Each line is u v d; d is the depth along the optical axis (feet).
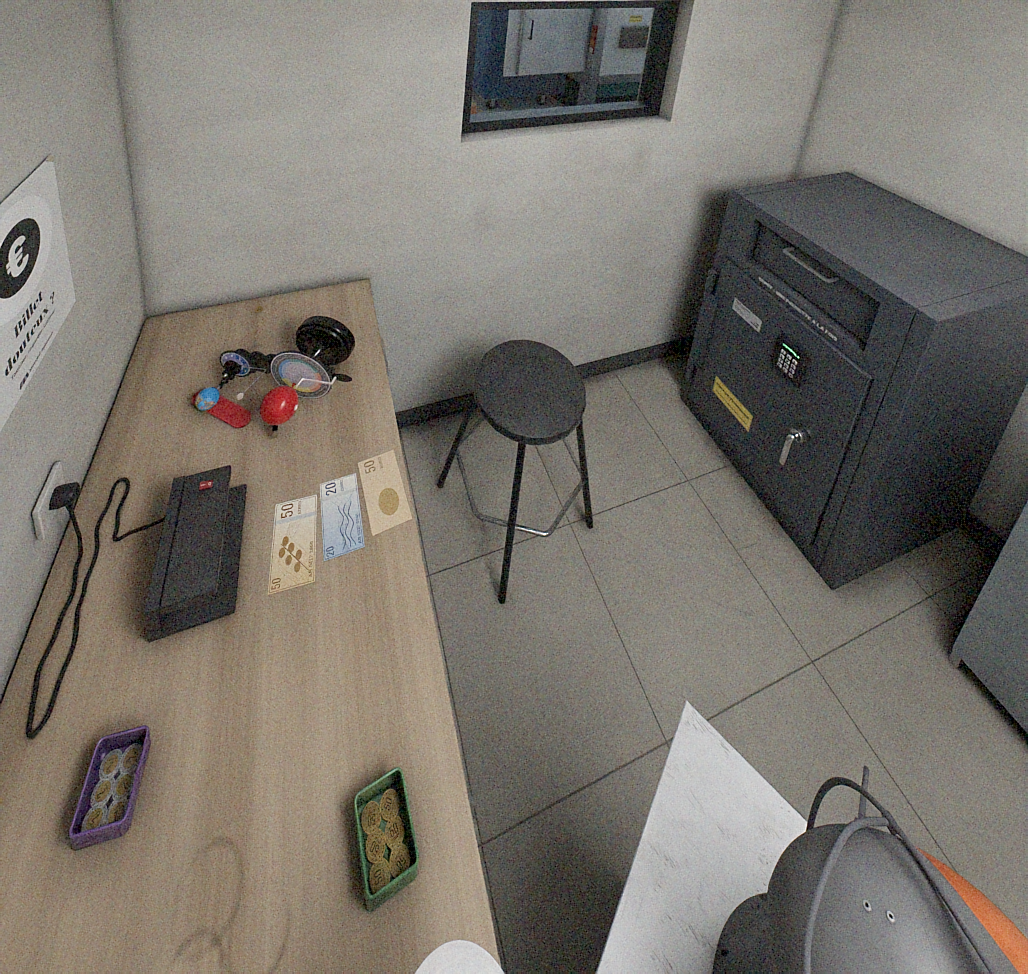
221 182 4.626
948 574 4.927
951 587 4.829
